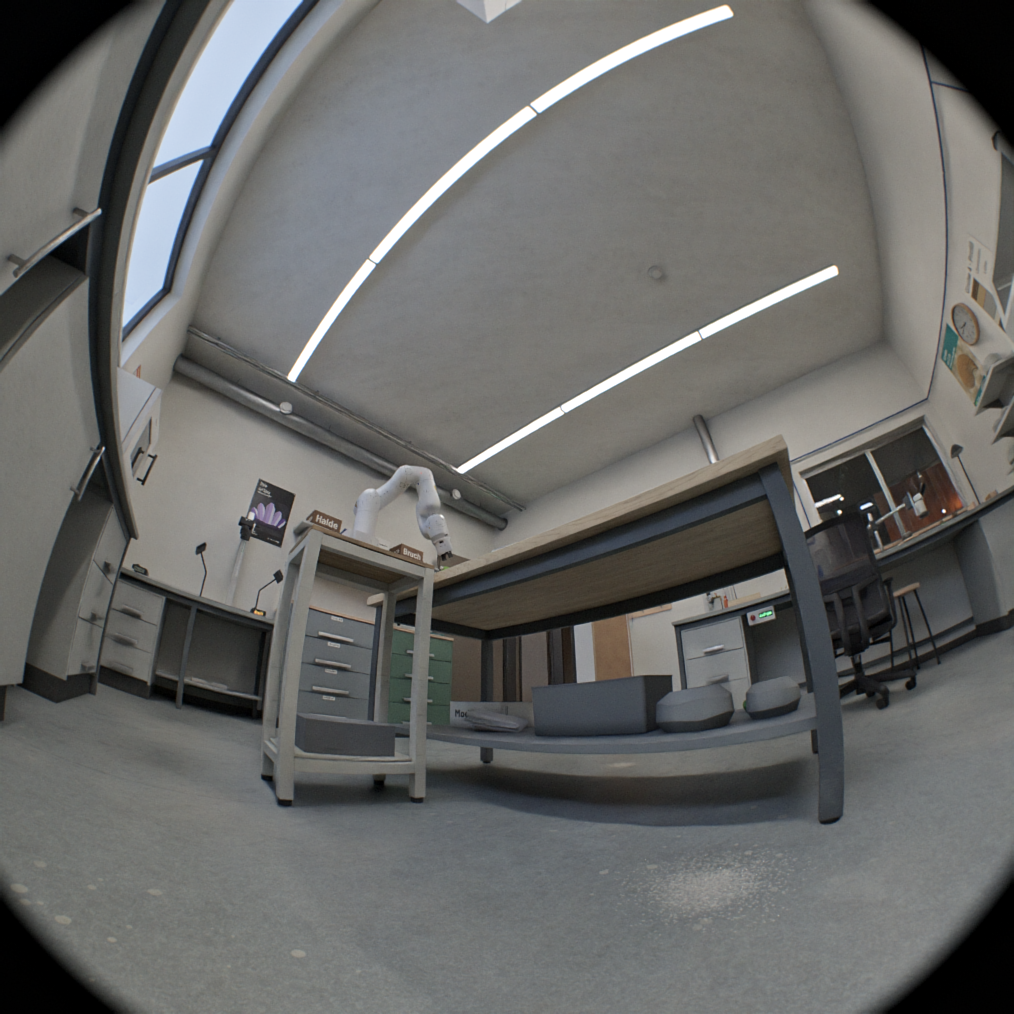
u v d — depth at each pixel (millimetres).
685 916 234
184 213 1185
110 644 1320
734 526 939
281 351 2807
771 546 1081
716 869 333
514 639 4698
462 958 201
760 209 1583
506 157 1565
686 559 1149
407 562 1212
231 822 436
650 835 552
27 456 280
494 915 304
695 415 3575
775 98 793
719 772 938
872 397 2235
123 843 182
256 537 2912
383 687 1229
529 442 4063
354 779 1076
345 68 890
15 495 262
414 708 1032
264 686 2463
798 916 141
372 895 327
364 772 824
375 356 2982
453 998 131
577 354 2999
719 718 692
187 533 2415
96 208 175
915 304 1335
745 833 427
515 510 5312
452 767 1537
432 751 2058
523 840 611
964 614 1177
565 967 180
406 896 341
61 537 706
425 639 1147
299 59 646
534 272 2330
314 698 2317
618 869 421
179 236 1307
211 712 1872
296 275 2184
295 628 866
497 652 4368
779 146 1100
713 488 768
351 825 615
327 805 724
